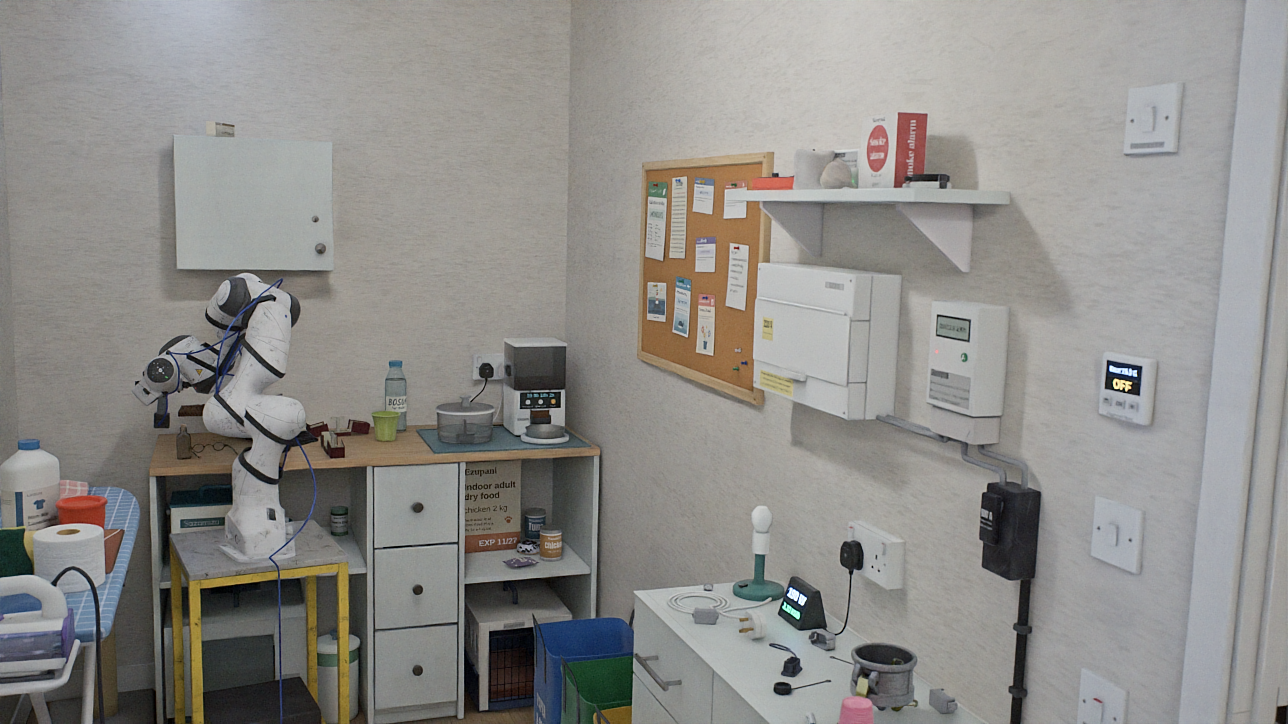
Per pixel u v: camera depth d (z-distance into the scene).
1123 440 1.570
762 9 2.592
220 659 3.894
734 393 2.733
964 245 1.875
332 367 3.908
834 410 2.119
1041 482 1.731
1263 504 1.378
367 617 3.557
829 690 1.974
